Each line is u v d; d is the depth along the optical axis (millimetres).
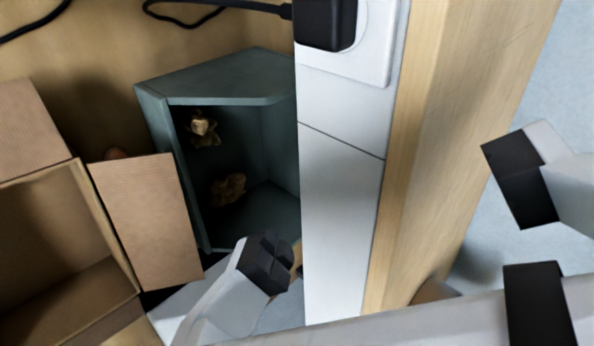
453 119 255
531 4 276
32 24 371
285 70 497
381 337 51
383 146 248
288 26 642
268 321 1027
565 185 63
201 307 104
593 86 381
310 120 295
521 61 336
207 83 469
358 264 346
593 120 396
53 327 461
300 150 327
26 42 378
